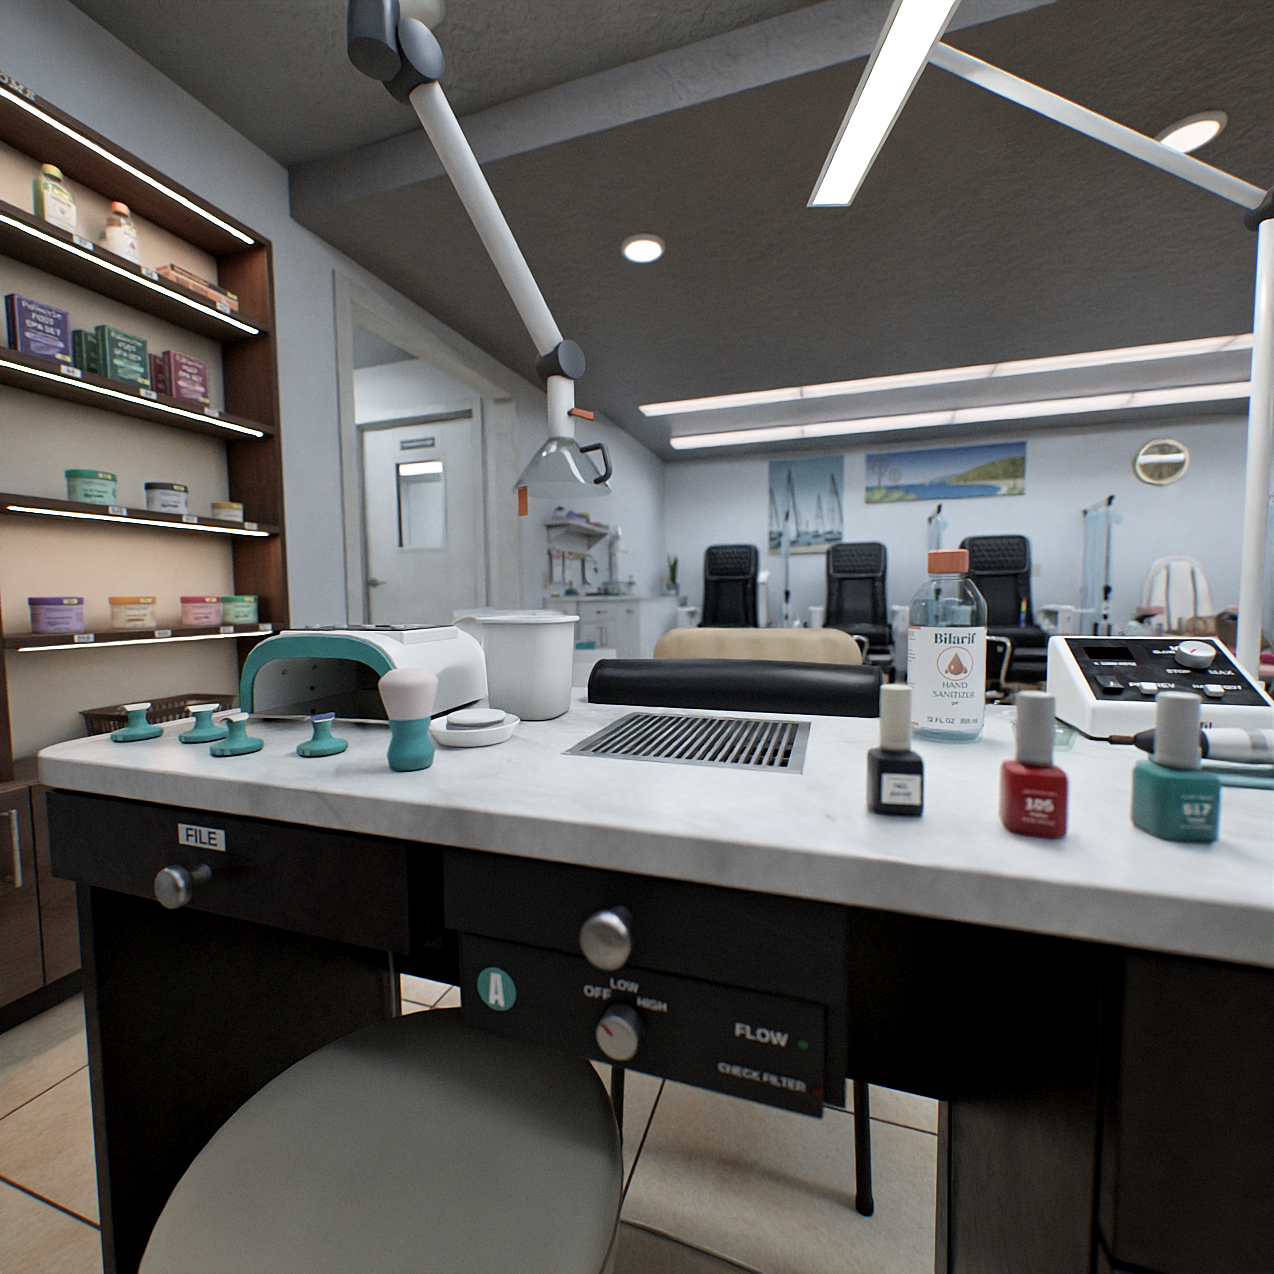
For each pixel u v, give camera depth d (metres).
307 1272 0.377
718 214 2.131
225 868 0.460
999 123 1.731
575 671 2.342
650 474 6.295
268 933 0.741
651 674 0.722
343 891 0.423
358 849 0.416
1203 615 4.907
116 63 1.609
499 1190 0.427
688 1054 0.354
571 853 0.356
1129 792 0.391
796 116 1.697
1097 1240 0.299
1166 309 2.889
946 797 0.386
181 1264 0.388
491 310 2.825
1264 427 0.580
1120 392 4.574
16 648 1.273
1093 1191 0.301
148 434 1.682
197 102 1.813
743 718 0.633
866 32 1.502
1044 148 1.830
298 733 0.590
